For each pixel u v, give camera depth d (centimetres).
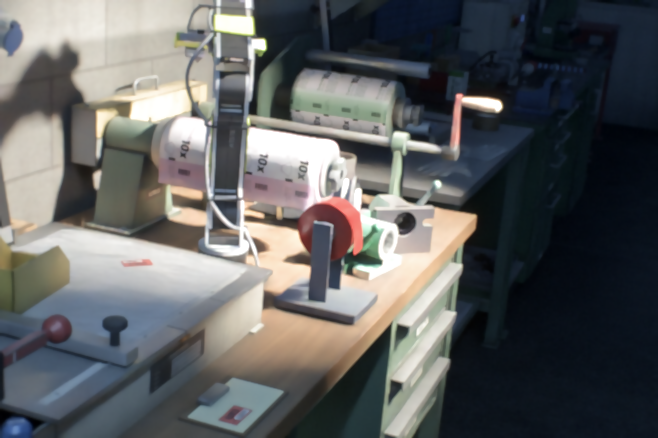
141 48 235.5
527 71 478.1
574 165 534.4
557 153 448.0
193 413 136.8
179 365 143.1
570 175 536.3
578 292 451.5
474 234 437.0
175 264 165.9
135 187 209.7
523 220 426.9
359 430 208.3
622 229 556.9
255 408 139.6
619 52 865.6
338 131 234.9
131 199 210.1
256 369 152.7
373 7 367.5
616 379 364.7
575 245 520.6
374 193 273.6
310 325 170.8
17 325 131.9
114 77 227.0
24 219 205.3
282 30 310.9
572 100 377.1
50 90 205.5
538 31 626.3
